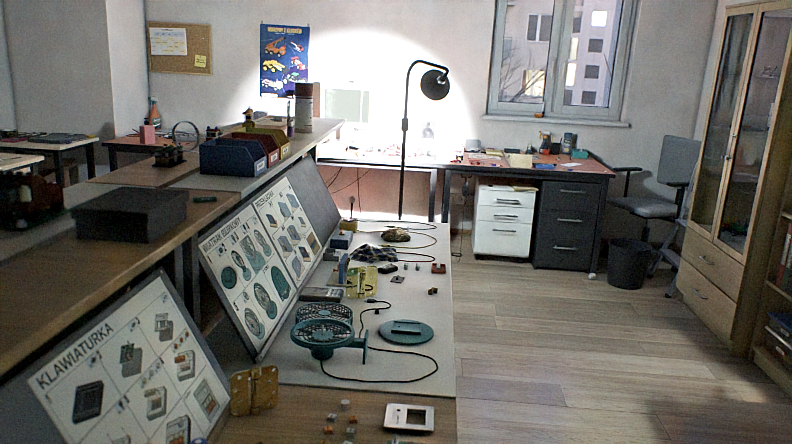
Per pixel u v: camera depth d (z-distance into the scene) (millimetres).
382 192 5371
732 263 3387
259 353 1542
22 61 4699
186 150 1778
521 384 2980
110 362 1047
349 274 1923
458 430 2592
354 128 5247
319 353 1548
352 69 5124
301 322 1600
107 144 4527
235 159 1473
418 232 2698
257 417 1309
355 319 1803
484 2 4918
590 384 3015
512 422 2669
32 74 4719
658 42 4901
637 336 3568
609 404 2849
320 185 2706
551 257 4541
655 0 4825
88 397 971
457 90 5105
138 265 887
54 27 4617
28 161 3785
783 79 3017
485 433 2581
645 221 5269
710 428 2707
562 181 4430
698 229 3841
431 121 5064
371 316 1829
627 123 5030
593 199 4410
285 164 1714
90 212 957
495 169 4368
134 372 1092
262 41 5116
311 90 2242
